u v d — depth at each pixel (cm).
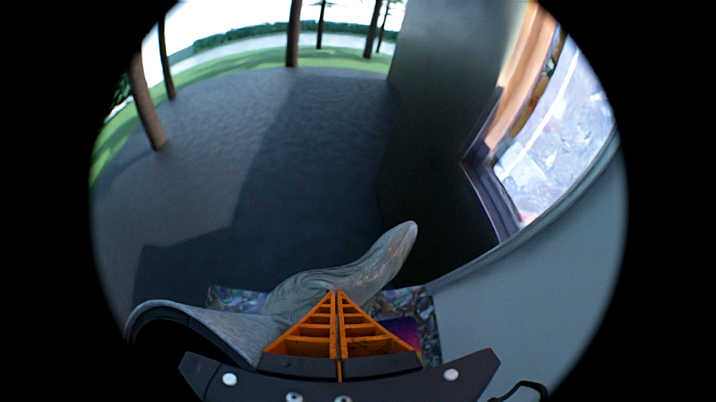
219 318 12.8
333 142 215.0
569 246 12.2
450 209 67.3
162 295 72.5
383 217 151.1
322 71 443.9
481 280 30.6
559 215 14.4
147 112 108.5
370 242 143.8
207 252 109.6
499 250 25.8
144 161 143.3
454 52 50.1
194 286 90.3
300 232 138.4
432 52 64.8
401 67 357.1
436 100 70.8
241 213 137.3
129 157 138.3
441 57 59.4
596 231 7.4
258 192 153.4
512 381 12.3
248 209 141.0
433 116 75.3
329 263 127.9
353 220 153.5
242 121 223.4
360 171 190.8
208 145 182.3
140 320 6.0
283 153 189.9
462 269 35.2
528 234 19.4
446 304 41.1
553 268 14.5
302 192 162.0
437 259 74.4
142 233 91.6
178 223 114.4
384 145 229.1
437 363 35.2
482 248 48.9
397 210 122.2
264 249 124.0
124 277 54.3
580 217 10.6
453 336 34.9
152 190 122.8
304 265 123.4
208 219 126.1
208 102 267.9
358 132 238.4
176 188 134.6
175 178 141.5
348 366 5.7
